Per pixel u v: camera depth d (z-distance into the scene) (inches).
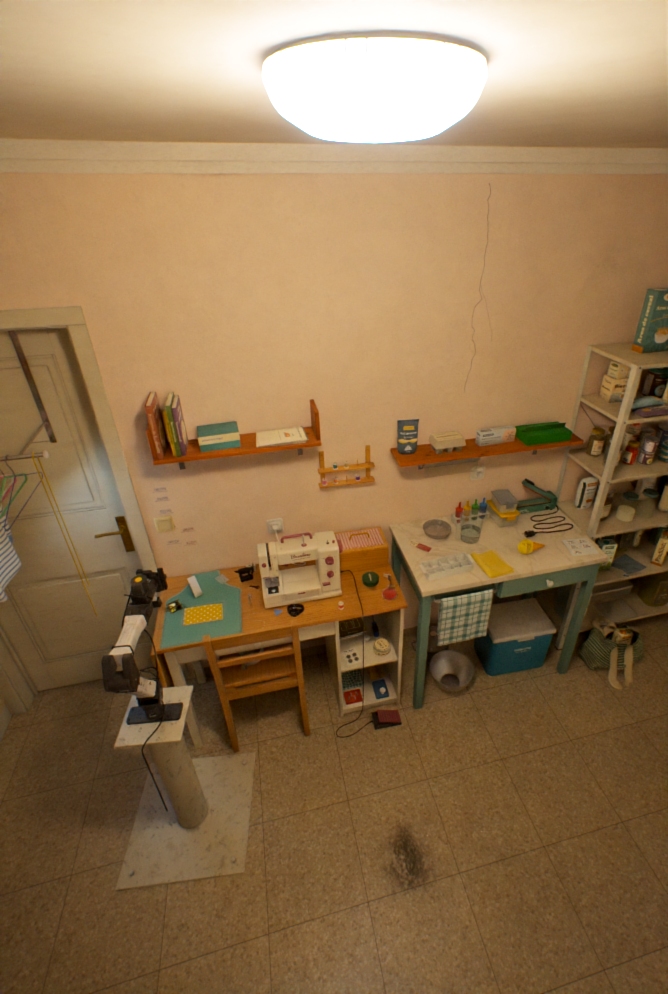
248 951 72.59
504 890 78.53
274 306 77.68
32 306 69.71
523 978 69.90
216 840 84.54
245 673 93.40
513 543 99.07
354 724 103.69
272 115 43.03
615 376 94.16
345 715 105.53
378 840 84.79
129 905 77.45
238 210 69.94
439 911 76.31
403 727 102.99
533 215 80.20
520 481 108.14
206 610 90.22
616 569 114.48
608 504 104.45
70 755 98.24
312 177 70.10
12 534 90.53
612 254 86.88
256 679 92.29
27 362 77.38
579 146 73.34
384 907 76.80
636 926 74.73
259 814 88.55
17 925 75.72
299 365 83.42
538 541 99.54
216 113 41.78
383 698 106.01
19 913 76.95
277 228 72.28
